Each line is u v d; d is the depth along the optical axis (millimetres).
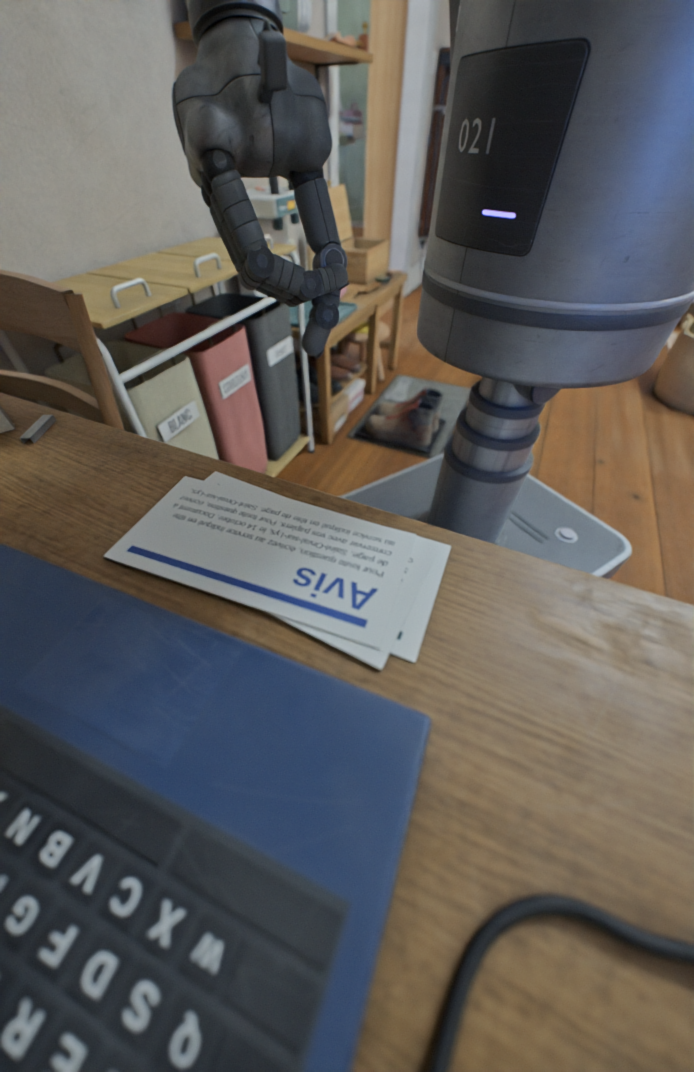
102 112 867
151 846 155
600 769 186
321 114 361
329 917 141
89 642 218
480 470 709
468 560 275
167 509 307
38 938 139
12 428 399
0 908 144
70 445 379
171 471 349
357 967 133
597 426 1745
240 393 1115
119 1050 122
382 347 2116
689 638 232
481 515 773
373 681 216
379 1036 132
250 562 269
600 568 840
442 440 1667
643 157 326
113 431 396
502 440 660
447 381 2064
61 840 157
